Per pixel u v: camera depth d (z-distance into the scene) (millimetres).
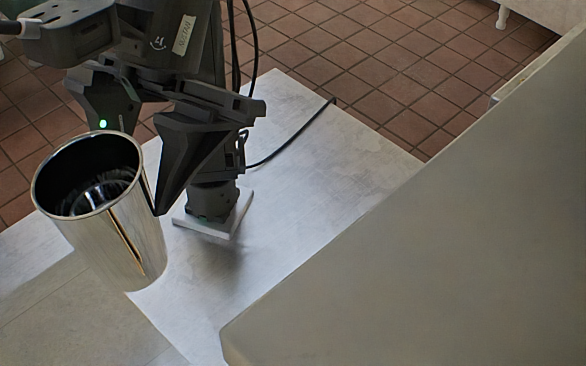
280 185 817
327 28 2646
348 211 789
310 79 2396
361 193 810
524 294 188
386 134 2192
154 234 419
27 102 2285
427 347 176
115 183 440
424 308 185
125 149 413
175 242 749
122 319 672
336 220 779
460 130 2219
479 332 179
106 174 434
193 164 418
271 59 2480
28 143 2129
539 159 230
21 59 2481
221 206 742
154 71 371
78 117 2230
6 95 2319
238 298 698
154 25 372
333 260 196
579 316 182
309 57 2496
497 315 183
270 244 751
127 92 441
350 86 2373
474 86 2400
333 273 193
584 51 283
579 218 210
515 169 226
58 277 707
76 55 323
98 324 666
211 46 628
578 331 179
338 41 2579
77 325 664
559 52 281
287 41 2575
